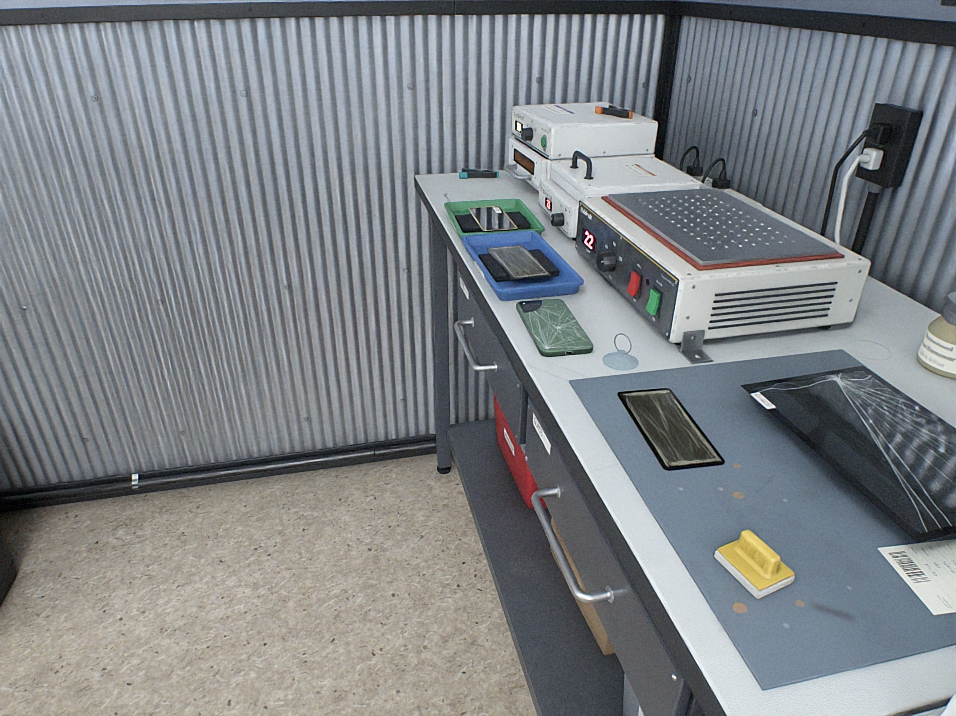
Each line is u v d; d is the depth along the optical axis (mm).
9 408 1728
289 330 1804
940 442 645
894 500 573
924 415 686
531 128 1432
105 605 1593
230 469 1944
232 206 1607
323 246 1712
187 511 1879
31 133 1433
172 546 1763
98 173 1501
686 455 667
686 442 685
